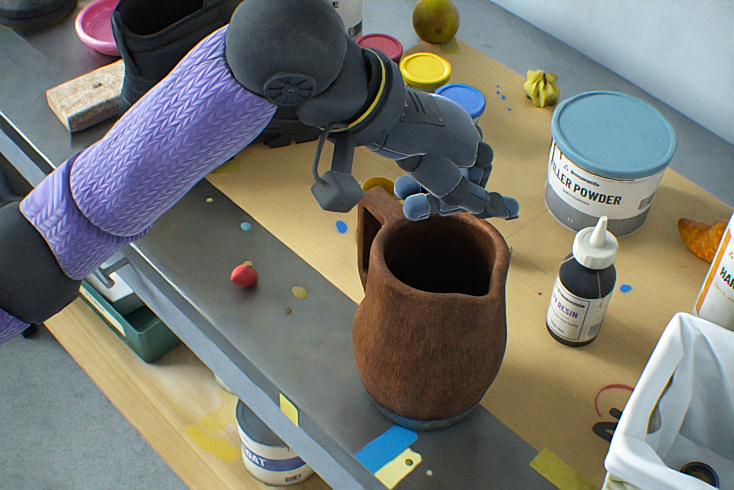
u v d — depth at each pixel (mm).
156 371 1711
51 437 1855
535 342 918
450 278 852
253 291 952
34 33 1239
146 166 615
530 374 893
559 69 1209
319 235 1004
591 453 837
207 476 1573
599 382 888
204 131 583
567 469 825
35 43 1223
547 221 1026
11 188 2320
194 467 1584
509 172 1076
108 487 1787
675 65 1132
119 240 674
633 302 954
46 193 667
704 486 655
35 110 1131
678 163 1097
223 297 946
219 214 1021
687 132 1135
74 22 1256
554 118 977
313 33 536
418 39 1241
